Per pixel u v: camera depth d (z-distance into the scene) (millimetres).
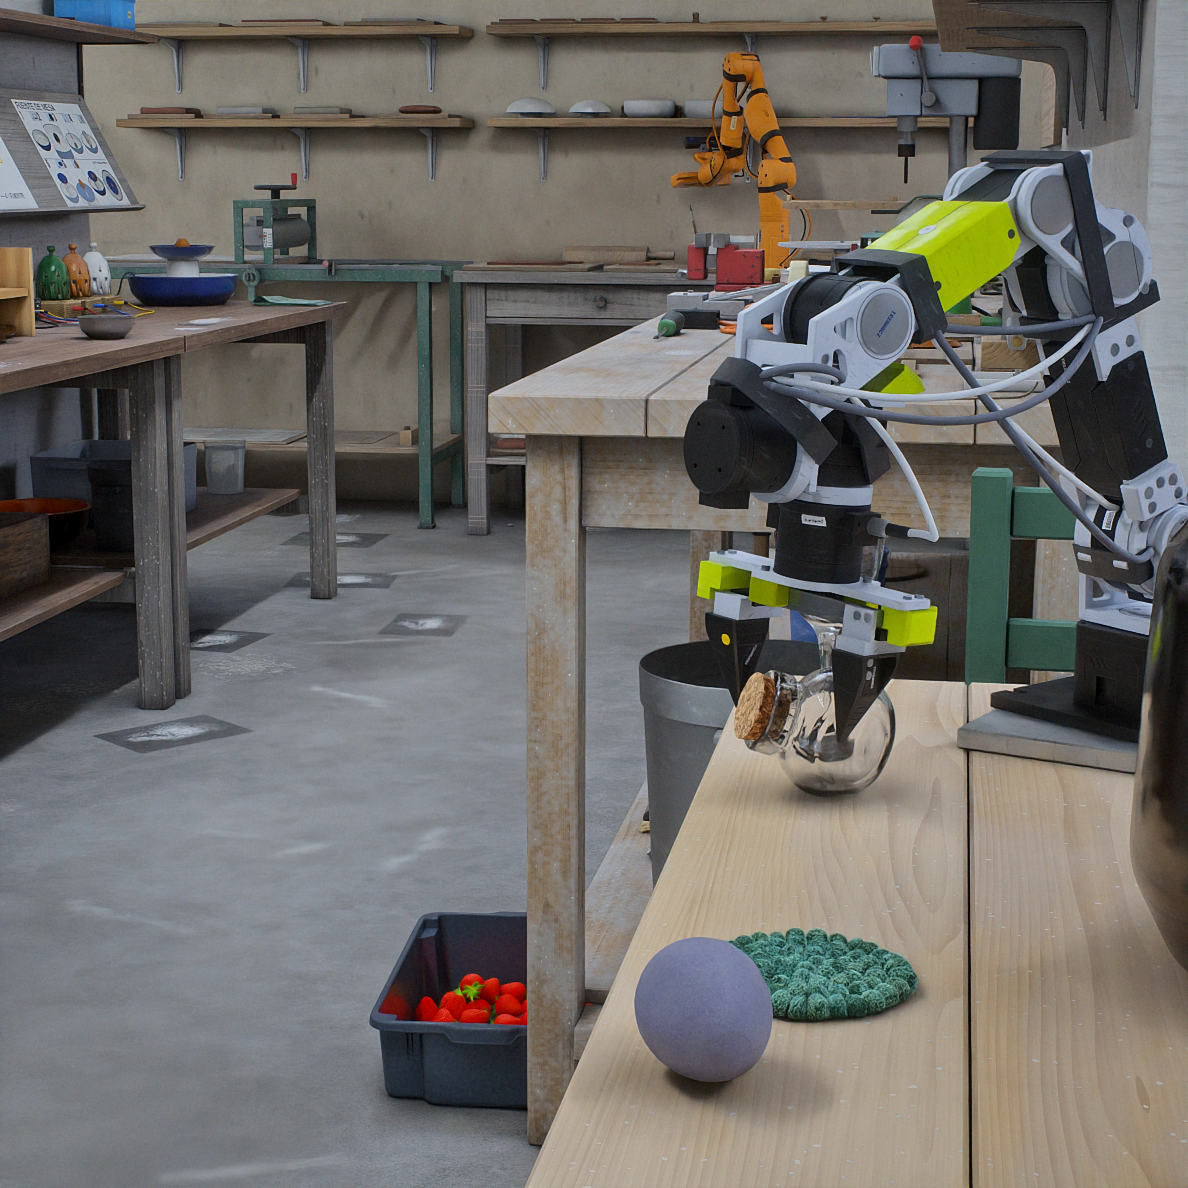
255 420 7853
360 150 7614
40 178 5351
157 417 4647
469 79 7508
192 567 6481
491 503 7758
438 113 7440
